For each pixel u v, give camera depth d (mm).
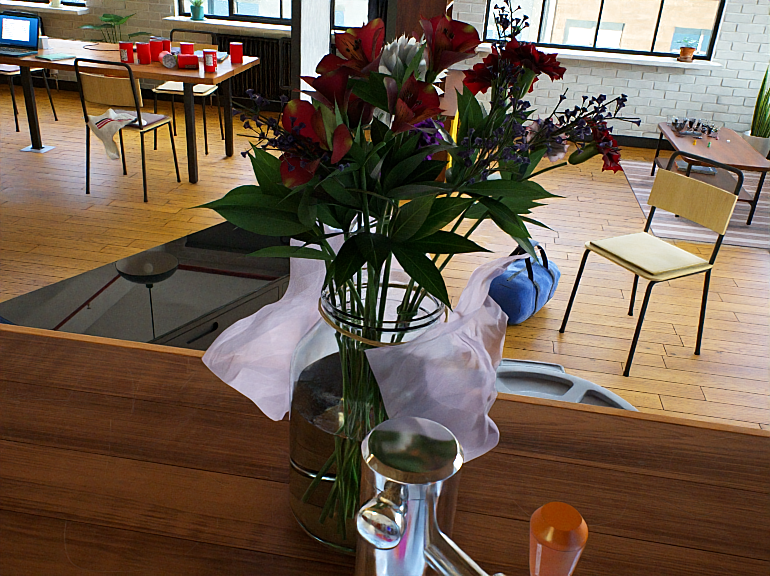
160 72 4699
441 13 4681
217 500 782
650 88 6548
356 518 507
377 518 497
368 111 638
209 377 992
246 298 1942
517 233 663
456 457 535
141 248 4026
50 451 837
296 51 3042
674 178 3261
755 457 909
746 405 2991
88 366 998
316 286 725
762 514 817
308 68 3417
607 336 3445
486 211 690
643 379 3120
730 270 4262
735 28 6249
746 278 4170
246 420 911
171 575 690
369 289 620
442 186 596
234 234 2302
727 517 809
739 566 746
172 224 4368
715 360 3306
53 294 1867
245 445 867
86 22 7100
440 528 544
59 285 1914
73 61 4838
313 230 626
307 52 3343
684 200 3234
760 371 3243
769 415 2936
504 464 865
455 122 5220
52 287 1902
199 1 6681
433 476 517
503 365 1734
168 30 7004
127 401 932
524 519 785
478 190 639
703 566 742
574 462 877
